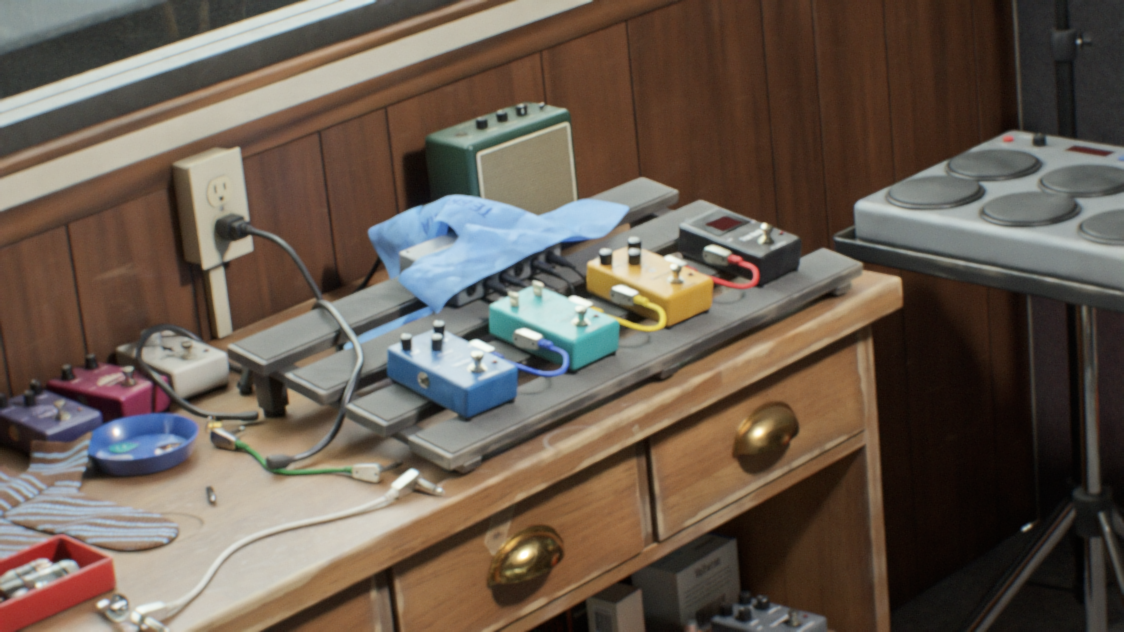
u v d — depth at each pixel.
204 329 3.136
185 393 2.966
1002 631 4.072
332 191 3.240
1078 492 3.493
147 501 2.730
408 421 2.764
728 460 2.991
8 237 2.921
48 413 2.871
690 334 2.921
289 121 3.174
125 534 2.647
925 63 4.010
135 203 3.038
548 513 2.802
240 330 3.162
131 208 3.035
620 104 3.565
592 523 2.851
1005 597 3.554
